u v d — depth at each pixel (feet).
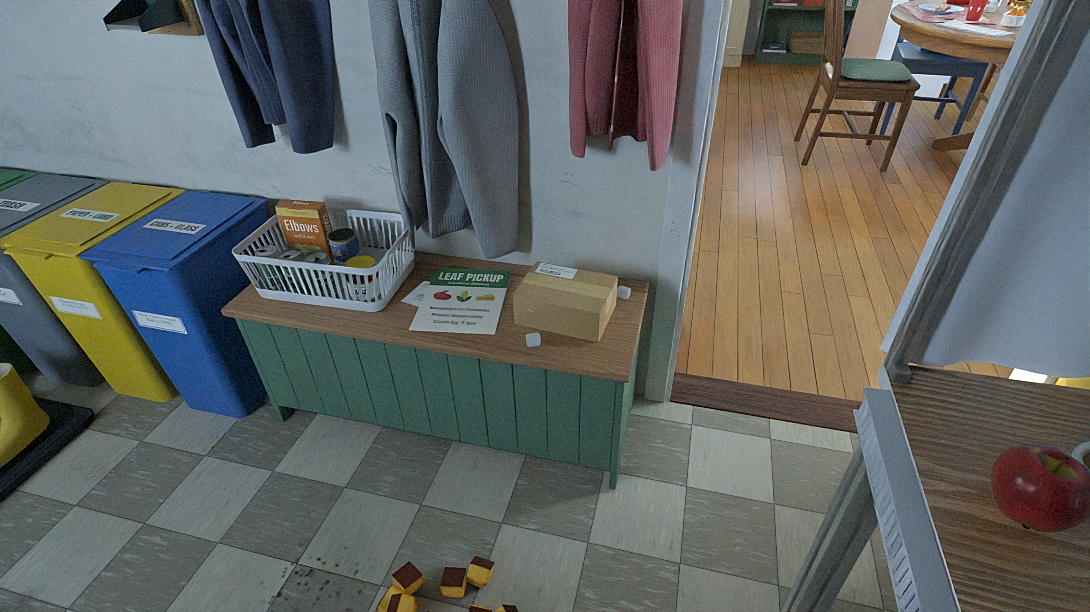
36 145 6.259
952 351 2.376
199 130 5.590
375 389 5.259
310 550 4.826
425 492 5.256
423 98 4.342
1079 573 1.711
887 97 9.771
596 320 4.473
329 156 5.390
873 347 6.715
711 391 6.177
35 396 6.173
